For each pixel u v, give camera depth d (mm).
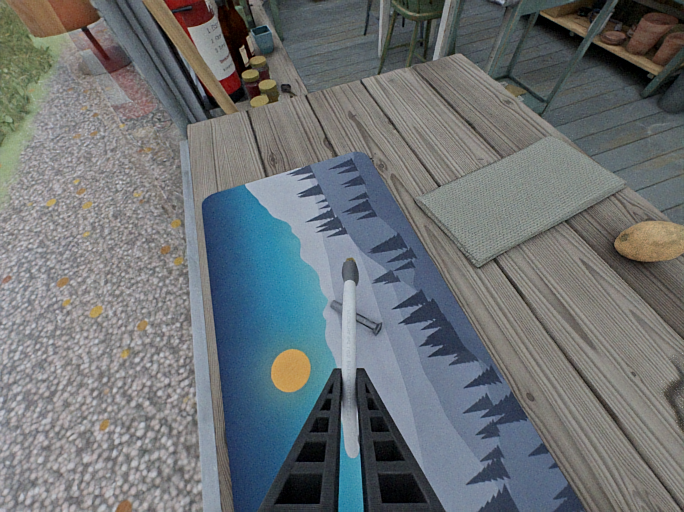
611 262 291
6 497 880
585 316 264
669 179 1364
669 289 272
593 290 276
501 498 200
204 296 300
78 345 1117
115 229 1418
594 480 204
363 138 418
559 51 2028
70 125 1924
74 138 1844
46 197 1570
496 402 230
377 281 293
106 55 2354
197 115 758
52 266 1323
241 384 249
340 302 283
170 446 920
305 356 258
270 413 236
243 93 772
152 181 1585
